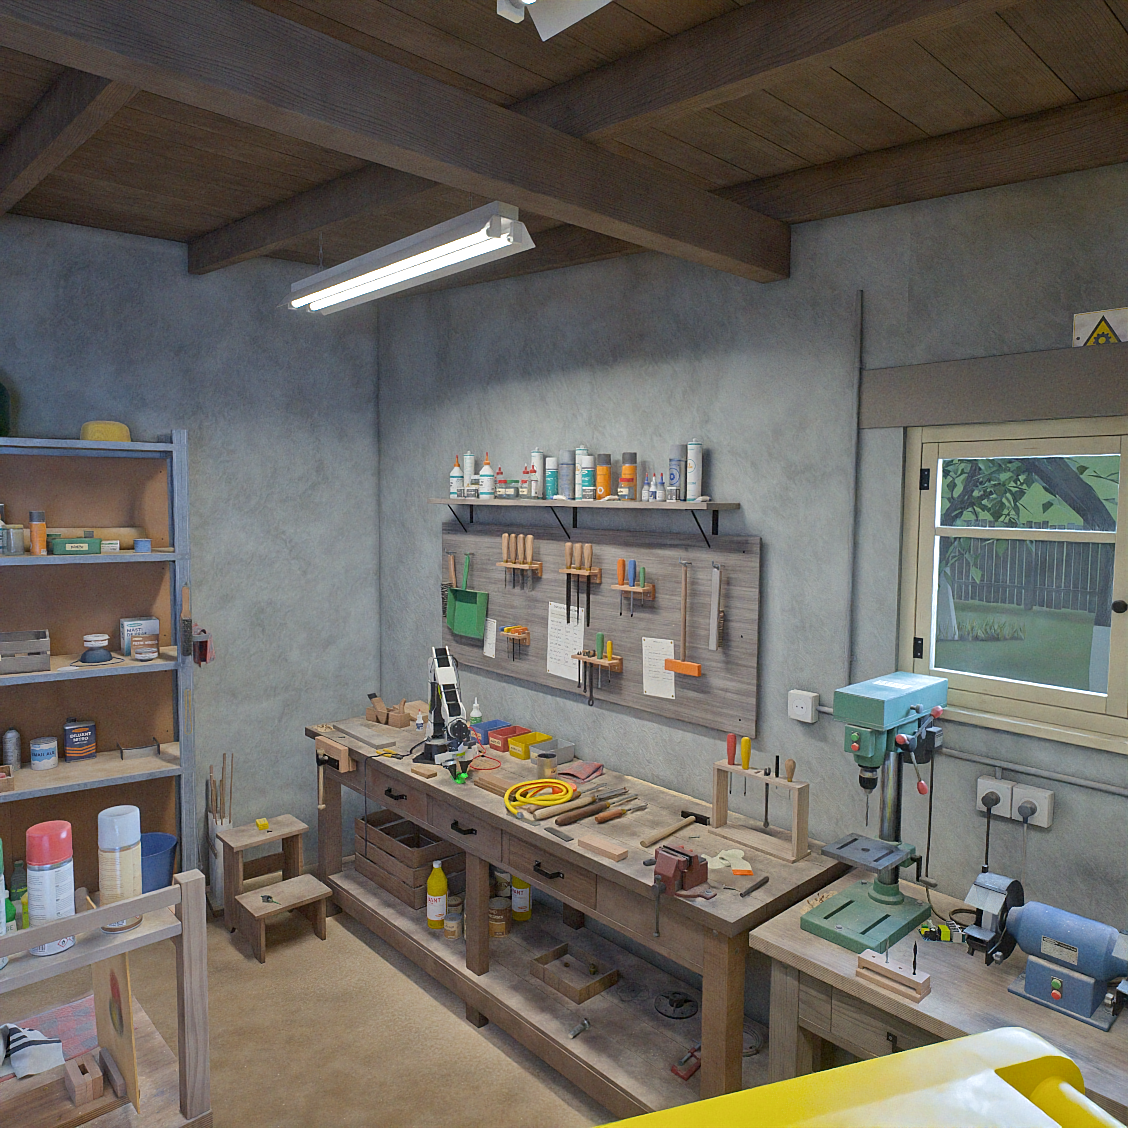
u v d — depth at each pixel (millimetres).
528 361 3535
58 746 3715
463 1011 3165
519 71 1962
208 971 3414
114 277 3743
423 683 4233
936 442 2333
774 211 2567
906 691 2113
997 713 2230
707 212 2312
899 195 2281
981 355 2202
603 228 2136
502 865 2865
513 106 2140
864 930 2069
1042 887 2148
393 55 1916
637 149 2415
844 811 2548
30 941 1284
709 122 2196
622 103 1868
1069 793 2093
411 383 4198
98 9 1287
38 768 3553
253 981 3347
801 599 2626
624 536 3130
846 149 2330
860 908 2174
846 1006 1973
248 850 4223
